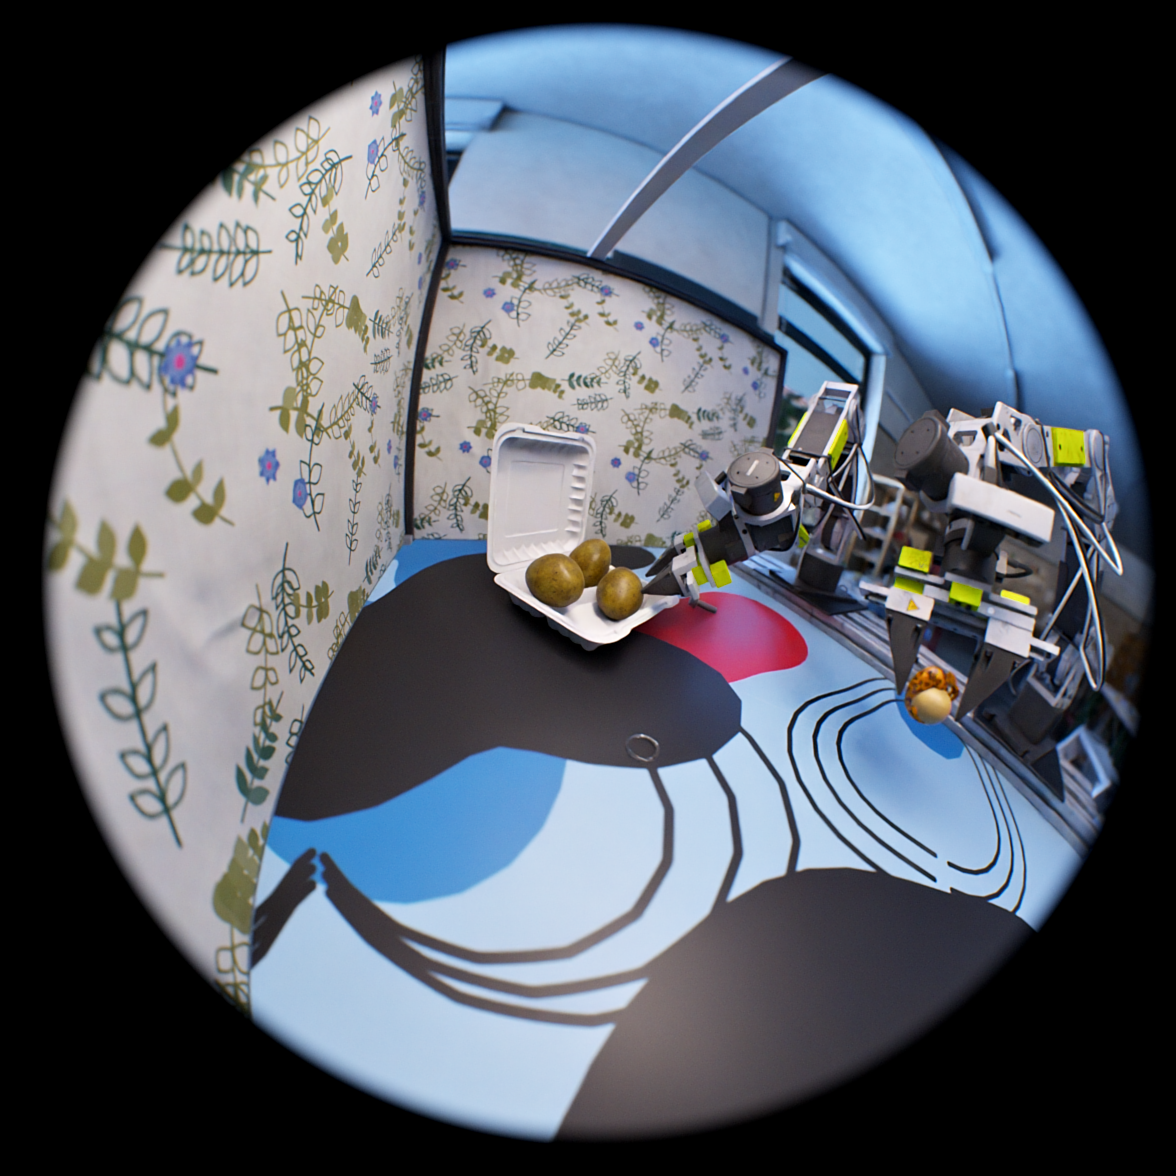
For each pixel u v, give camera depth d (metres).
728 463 0.843
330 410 0.220
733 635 0.478
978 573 0.136
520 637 0.388
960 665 2.077
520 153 0.648
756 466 0.309
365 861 0.116
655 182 0.226
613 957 0.099
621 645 0.409
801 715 0.314
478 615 0.416
